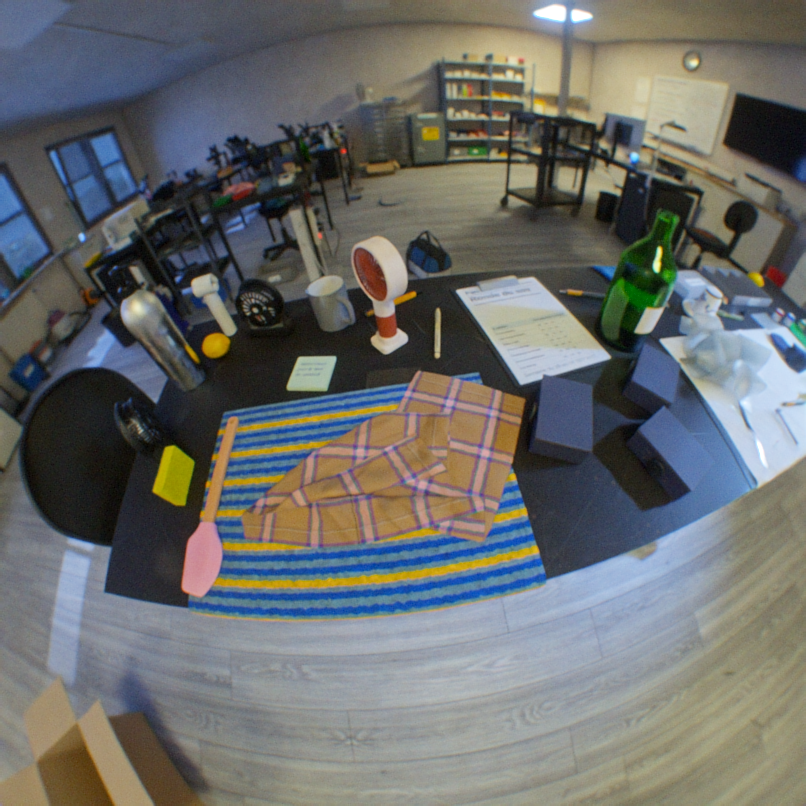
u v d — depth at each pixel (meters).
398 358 0.557
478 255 2.255
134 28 0.939
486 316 0.608
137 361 1.882
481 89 3.791
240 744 0.568
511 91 3.800
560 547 0.332
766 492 0.873
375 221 2.900
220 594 0.316
